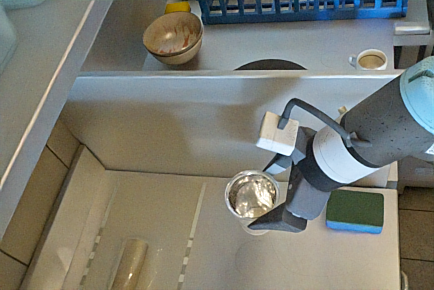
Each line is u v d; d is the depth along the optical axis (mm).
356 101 605
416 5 1016
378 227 720
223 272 766
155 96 687
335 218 742
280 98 631
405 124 338
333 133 406
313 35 1036
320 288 715
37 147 337
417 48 1022
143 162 893
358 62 890
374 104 362
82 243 862
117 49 976
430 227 1611
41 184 777
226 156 806
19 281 735
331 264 733
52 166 805
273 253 765
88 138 851
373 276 707
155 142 813
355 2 995
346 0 1055
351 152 390
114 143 848
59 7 408
